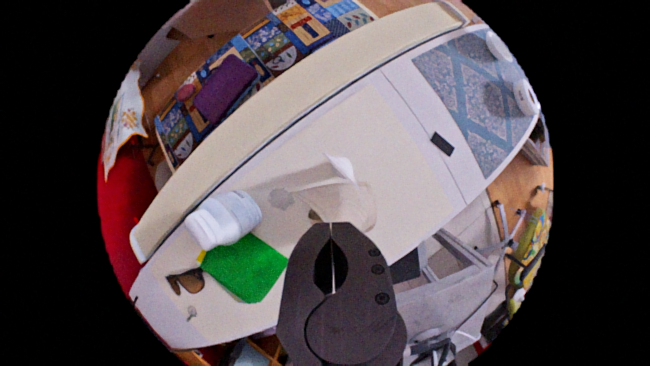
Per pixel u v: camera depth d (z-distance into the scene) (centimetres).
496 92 34.4
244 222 31.9
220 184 42.7
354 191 33.9
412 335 44.2
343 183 35.5
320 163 38.5
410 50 37.9
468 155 36.8
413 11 32.0
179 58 115.5
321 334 9.2
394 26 32.9
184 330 47.1
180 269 43.2
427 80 35.7
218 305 43.5
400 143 37.2
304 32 67.7
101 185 63.1
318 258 14.5
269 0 89.5
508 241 101.7
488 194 113.0
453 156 37.1
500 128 35.4
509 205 112.6
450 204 37.7
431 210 38.1
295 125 38.4
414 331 44.0
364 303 10.7
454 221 116.6
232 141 37.2
